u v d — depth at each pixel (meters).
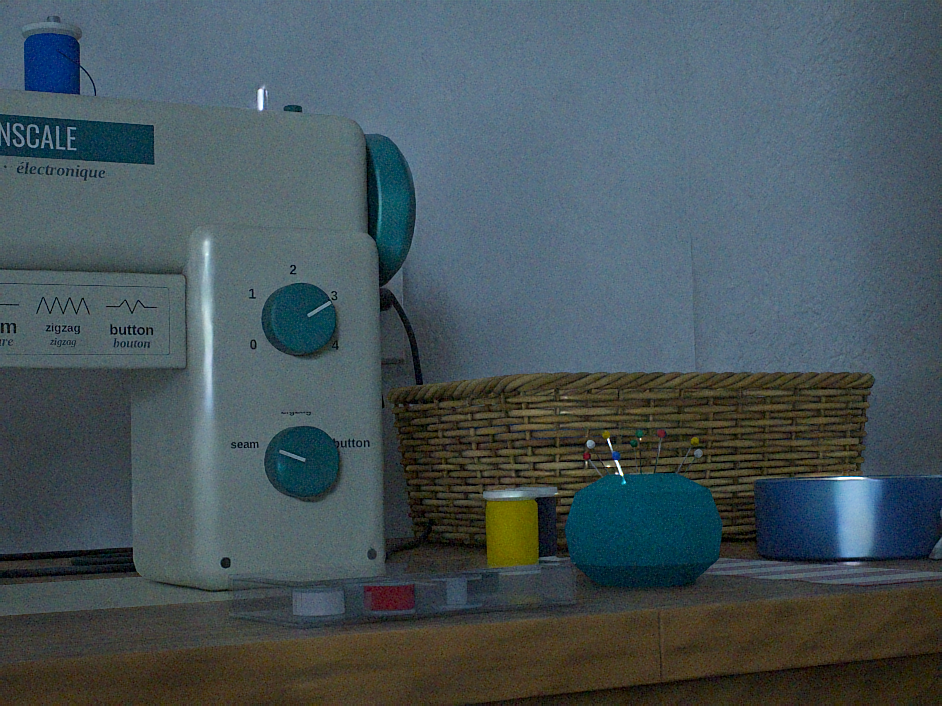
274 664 0.556
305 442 0.779
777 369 1.305
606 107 1.376
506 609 0.648
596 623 0.617
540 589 0.739
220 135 0.794
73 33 0.819
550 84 1.352
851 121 1.230
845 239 1.236
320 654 0.564
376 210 0.842
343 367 0.805
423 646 0.583
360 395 0.808
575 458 1.007
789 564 0.846
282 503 0.785
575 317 1.348
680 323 1.397
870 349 1.211
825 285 1.255
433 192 1.293
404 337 1.272
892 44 1.192
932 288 1.156
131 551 1.124
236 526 0.773
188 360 0.779
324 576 0.796
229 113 0.800
